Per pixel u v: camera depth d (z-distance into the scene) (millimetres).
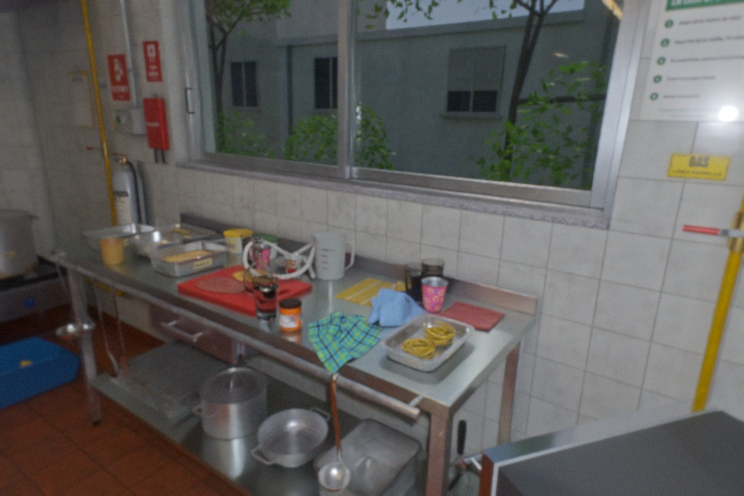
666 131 1216
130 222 2636
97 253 1989
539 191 1554
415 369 1149
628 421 1023
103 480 1980
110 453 2130
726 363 1248
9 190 3281
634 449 939
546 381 1540
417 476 1705
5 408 2436
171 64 2383
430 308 1481
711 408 1084
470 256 1605
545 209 1511
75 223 3325
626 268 1333
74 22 2764
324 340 1258
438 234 1659
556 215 1429
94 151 2958
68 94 2989
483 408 1701
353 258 1872
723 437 987
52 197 3447
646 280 1311
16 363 2675
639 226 1293
